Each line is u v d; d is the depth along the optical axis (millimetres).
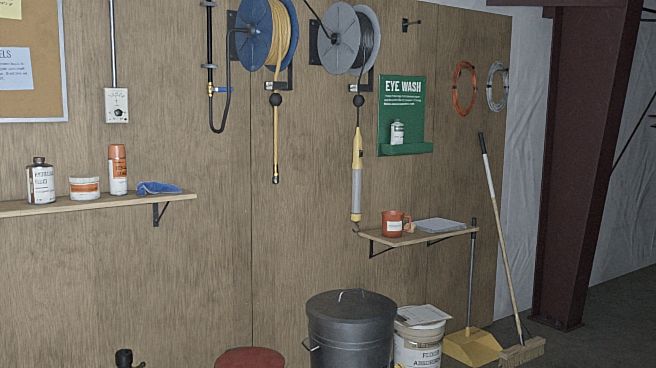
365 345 2508
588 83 3615
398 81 3037
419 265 3350
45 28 1995
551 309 3976
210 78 2364
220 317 2596
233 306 2629
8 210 1836
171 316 2450
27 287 2088
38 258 2097
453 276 3553
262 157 2611
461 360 3336
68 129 2098
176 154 2363
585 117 3651
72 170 2127
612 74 3480
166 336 2449
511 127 3775
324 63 2610
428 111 3216
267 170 2637
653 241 5342
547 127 3792
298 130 2709
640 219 5109
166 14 2256
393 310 2611
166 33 2267
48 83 2025
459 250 3553
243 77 2498
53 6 2000
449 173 3396
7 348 2075
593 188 3552
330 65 2572
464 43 3318
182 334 2493
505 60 3566
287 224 2746
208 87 2364
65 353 2203
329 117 2807
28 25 1962
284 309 2806
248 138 2555
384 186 3093
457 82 3328
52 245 2121
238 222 2584
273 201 2680
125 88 2168
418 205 3274
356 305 2601
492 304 3843
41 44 1994
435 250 3417
